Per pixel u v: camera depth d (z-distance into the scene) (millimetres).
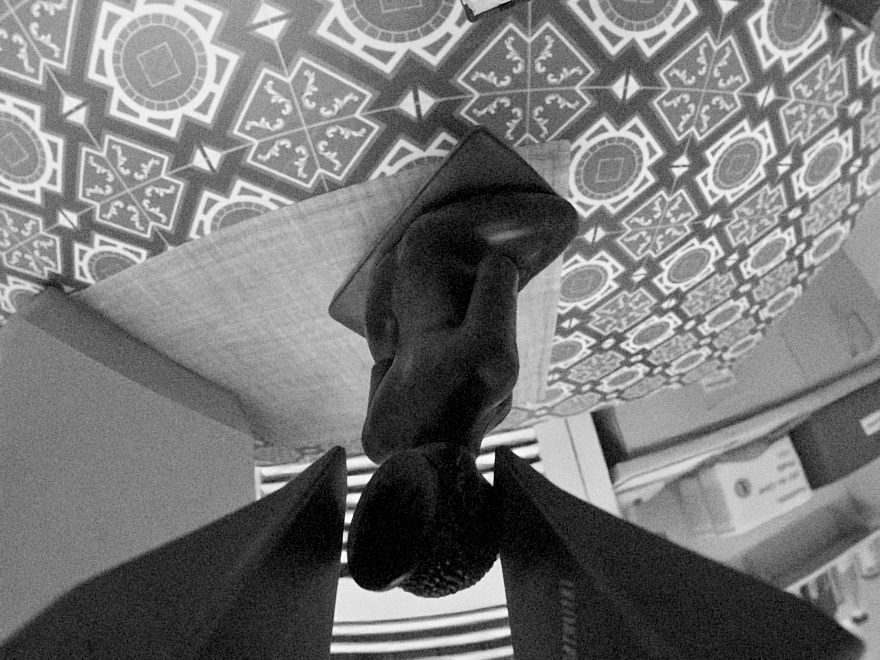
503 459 84
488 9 98
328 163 187
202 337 284
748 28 131
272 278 246
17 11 81
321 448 527
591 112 178
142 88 129
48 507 147
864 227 877
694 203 237
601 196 227
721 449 779
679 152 200
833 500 1020
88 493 176
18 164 133
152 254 209
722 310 373
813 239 285
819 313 870
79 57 107
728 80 158
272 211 203
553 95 169
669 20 133
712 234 266
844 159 201
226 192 188
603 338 379
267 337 298
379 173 197
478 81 160
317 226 218
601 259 278
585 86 165
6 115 111
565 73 159
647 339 398
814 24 121
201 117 150
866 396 776
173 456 254
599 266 284
